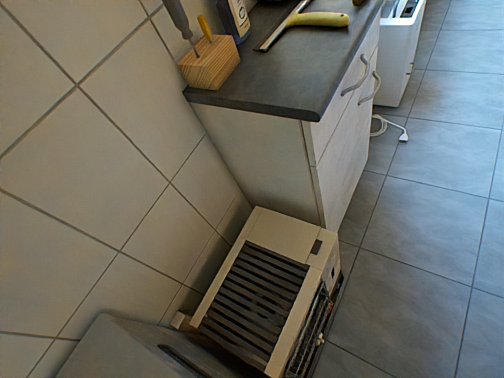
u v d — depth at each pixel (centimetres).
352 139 91.8
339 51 58.3
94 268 59.9
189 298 94.2
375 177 139.5
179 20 52.9
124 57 52.7
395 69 140.3
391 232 123.0
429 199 126.2
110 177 57.1
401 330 103.0
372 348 102.5
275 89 57.4
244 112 61.8
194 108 70.3
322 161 69.5
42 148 45.4
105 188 56.9
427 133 144.8
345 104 72.9
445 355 95.8
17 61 39.9
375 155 146.3
